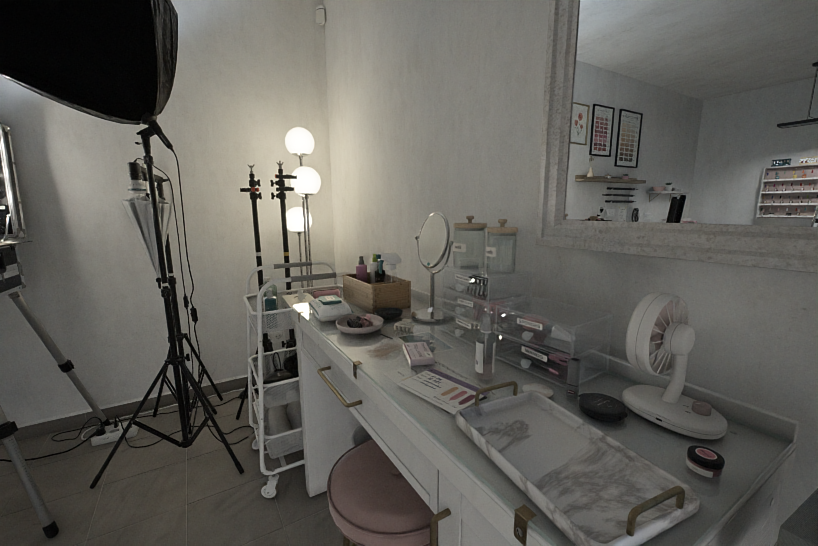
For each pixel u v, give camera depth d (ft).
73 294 6.005
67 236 5.857
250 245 7.291
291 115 7.315
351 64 6.456
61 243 5.833
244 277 7.325
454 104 4.196
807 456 1.989
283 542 4.073
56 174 5.681
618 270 2.771
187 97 6.390
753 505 1.509
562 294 3.216
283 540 4.098
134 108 4.481
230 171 6.909
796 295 1.963
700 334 2.358
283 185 5.960
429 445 1.864
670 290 2.481
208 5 6.344
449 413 2.057
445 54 4.243
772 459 1.666
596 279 2.930
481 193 3.963
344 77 6.773
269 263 7.533
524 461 1.605
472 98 3.934
